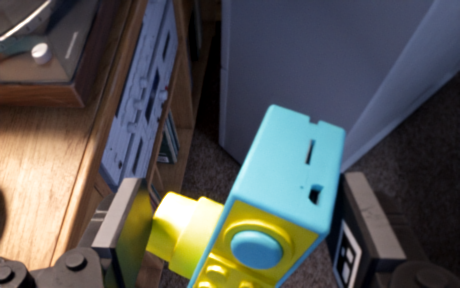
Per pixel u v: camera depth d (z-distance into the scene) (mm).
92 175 345
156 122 669
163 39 612
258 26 581
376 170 944
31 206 345
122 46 367
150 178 672
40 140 366
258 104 763
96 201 431
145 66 554
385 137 959
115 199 101
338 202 84
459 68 877
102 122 347
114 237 87
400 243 67
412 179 903
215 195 1091
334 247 87
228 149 1095
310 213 71
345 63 472
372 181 940
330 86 531
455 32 558
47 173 350
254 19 577
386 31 380
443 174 875
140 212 105
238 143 999
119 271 89
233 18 624
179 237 116
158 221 121
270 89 684
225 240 85
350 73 476
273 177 77
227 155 1115
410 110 931
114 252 85
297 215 71
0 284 82
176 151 1061
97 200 433
